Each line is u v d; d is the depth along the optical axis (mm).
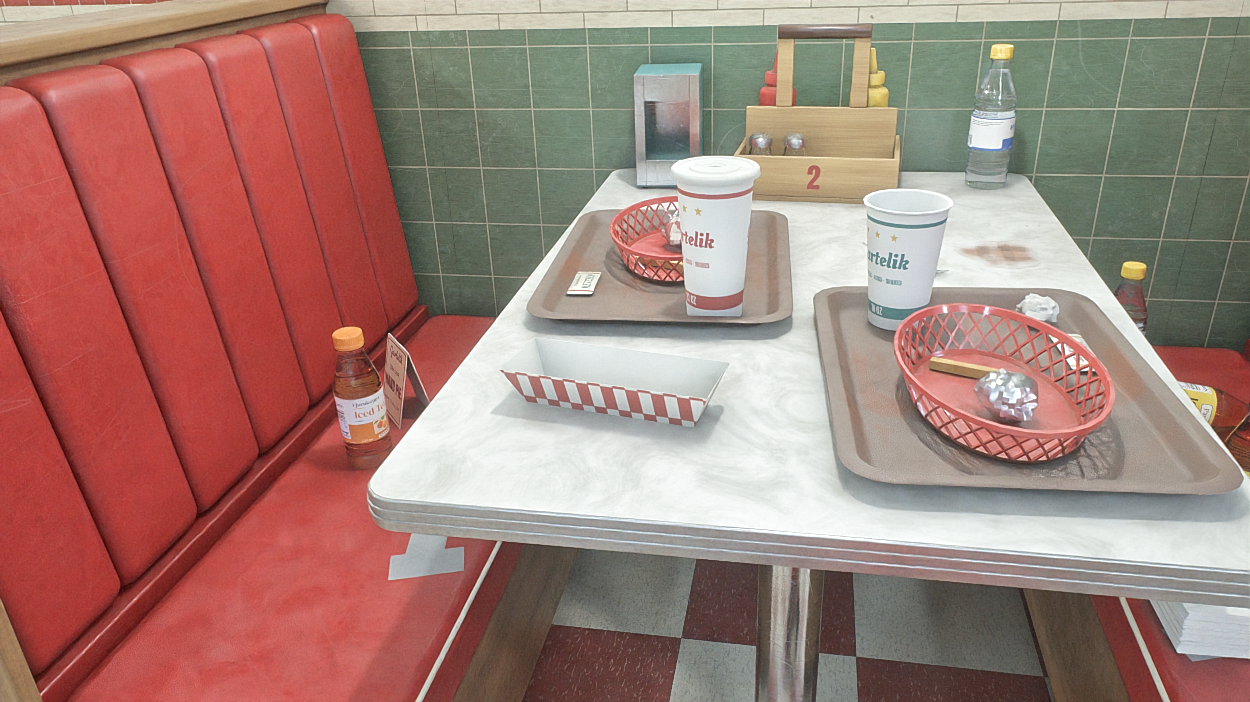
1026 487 696
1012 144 1545
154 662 1005
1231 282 1575
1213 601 646
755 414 850
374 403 1304
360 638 1027
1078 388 831
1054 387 862
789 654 1001
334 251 1544
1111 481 698
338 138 1572
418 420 862
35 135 977
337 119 1583
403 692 956
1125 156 1521
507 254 1804
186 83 1208
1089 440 783
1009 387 787
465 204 1776
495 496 744
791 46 1433
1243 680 929
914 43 1507
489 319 1827
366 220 1661
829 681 1562
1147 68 1460
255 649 1018
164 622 1063
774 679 1023
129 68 1132
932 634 1654
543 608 1510
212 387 1233
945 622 1680
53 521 980
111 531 1061
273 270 1389
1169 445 768
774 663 1014
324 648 1015
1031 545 664
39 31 1088
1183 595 648
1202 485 689
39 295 974
